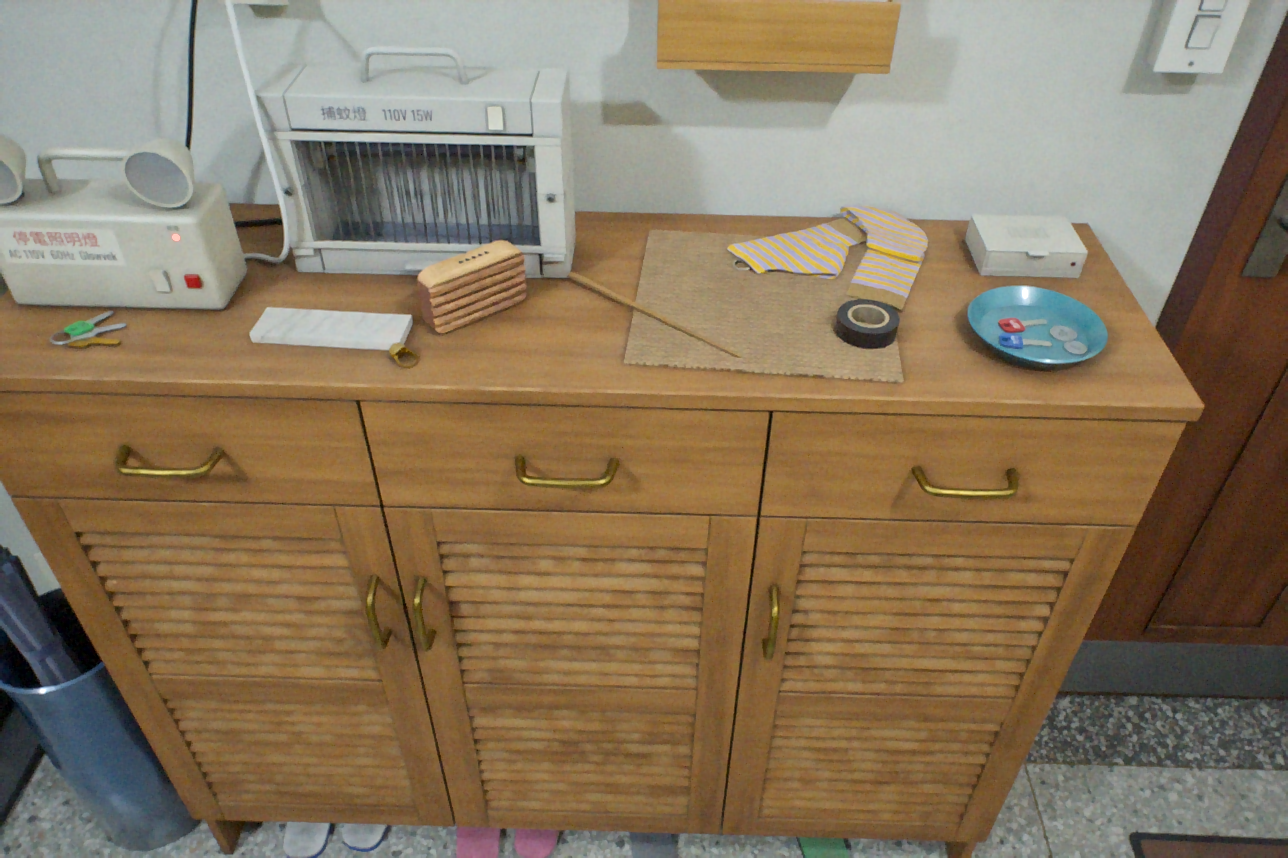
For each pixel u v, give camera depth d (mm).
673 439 978
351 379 944
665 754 1354
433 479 1022
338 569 1131
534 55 1105
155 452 1006
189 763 1394
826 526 1053
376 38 1097
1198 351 1343
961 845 1557
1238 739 1801
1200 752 1779
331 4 1074
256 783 1442
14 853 1611
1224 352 1343
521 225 1040
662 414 958
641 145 1171
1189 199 1199
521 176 1092
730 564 1096
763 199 1213
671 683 1249
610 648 1214
